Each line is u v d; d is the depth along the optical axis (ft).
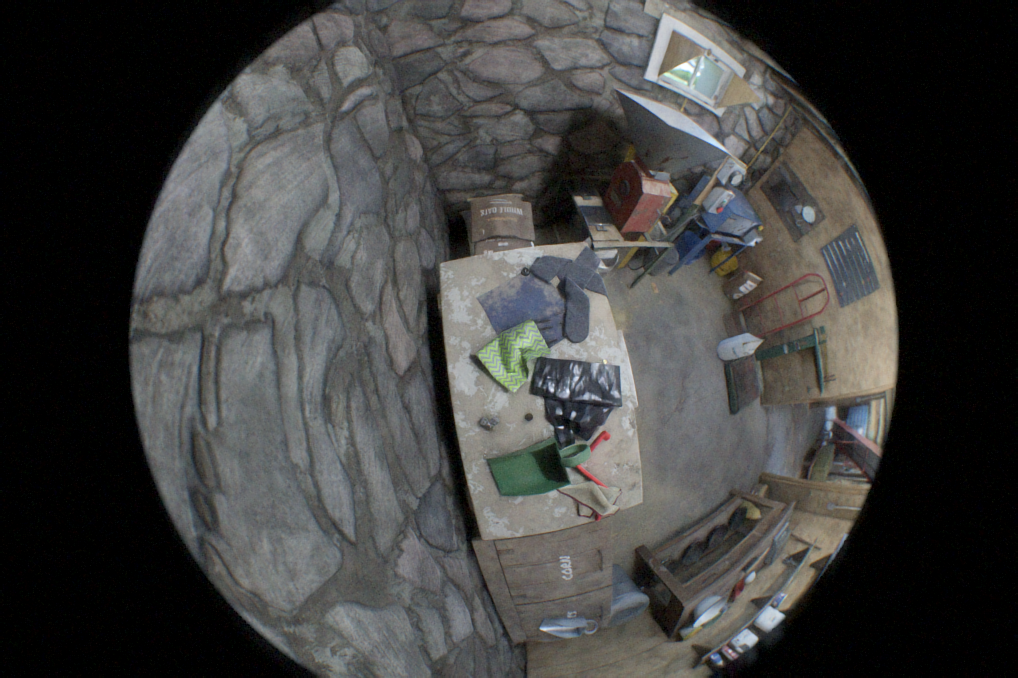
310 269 0.866
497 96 2.085
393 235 1.993
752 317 4.872
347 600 0.332
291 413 0.636
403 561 0.909
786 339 3.360
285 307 0.683
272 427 0.469
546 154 3.500
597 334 2.309
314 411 0.761
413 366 2.226
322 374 0.890
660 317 5.323
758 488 3.453
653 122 1.330
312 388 0.786
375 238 1.537
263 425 0.426
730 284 5.060
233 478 0.196
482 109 2.283
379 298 1.692
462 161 3.368
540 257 2.473
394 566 0.825
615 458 2.011
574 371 2.164
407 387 1.912
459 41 0.904
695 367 4.990
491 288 2.440
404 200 2.333
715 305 5.412
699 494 4.103
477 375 2.233
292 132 0.360
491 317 2.360
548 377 2.146
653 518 4.074
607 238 3.469
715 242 5.398
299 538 0.344
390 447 1.419
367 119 1.029
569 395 2.088
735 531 2.936
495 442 2.082
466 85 1.753
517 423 2.123
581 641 1.688
